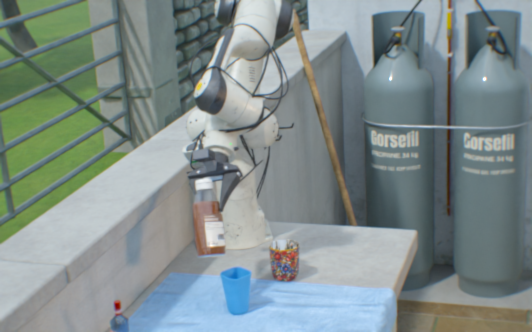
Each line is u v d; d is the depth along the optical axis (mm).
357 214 4720
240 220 2659
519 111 4028
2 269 2001
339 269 2508
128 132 6712
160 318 2296
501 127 4006
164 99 6755
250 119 2355
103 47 6606
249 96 2352
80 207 2337
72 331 2106
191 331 2224
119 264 2317
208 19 7670
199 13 7449
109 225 2209
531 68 4245
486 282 4256
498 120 4012
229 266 2567
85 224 2224
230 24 2636
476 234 4201
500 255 4206
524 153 4123
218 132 2380
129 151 6808
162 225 2557
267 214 3465
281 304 2320
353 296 2349
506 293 4299
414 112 4131
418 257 4352
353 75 4499
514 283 4316
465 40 4065
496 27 4033
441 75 4375
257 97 2371
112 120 6449
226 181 2318
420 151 4198
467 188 4166
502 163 4072
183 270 2559
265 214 3442
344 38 4395
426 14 4307
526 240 4505
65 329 2076
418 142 4181
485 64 4017
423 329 4053
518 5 4176
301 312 2282
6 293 1886
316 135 4099
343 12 4417
